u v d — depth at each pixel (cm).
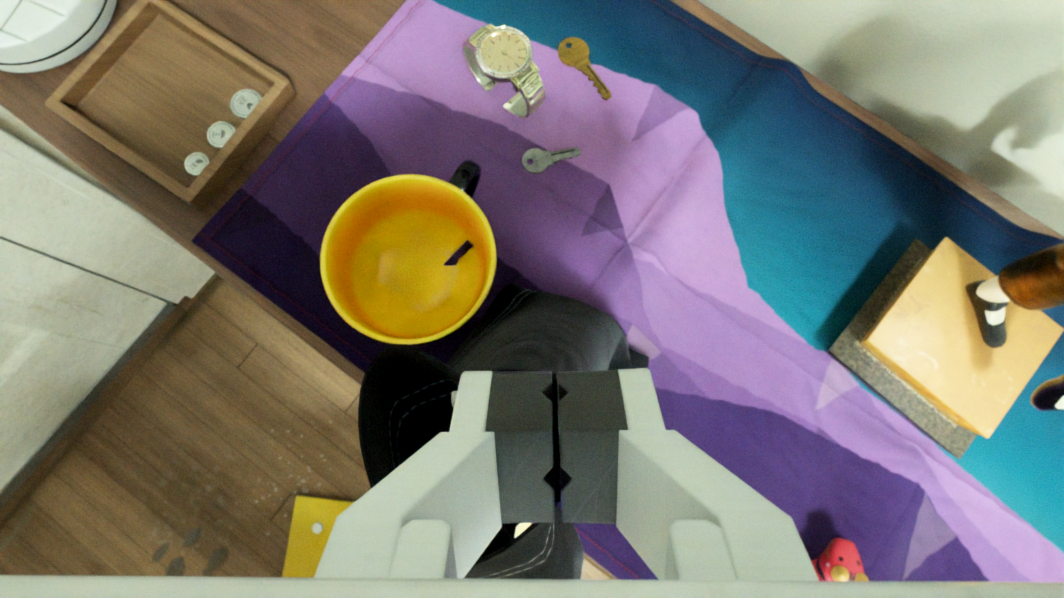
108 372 119.1
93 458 119.2
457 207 42.8
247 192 47.6
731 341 46.2
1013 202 53.1
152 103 48.4
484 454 8.8
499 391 9.8
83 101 48.3
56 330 100.2
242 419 121.5
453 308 44.5
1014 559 43.5
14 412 103.8
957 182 49.5
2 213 76.6
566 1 51.8
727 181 48.0
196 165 47.3
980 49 44.0
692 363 45.7
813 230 48.2
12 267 85.1
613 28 51.4
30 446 113.3
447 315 44.3
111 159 47.9
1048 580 43.2
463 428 9.0
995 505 44.2
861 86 53.1
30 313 93.1
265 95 47.0
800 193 48.8
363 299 43.8
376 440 13.8
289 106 49.3
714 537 6.9
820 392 45.5
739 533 7.0
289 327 45.7
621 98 50.1
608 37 51.2
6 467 111.1
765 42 55.7
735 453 44.4
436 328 43.5
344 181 48.0
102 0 48.7
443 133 49.0
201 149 47.7
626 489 9.0
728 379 45.5
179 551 116.1
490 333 34.4
